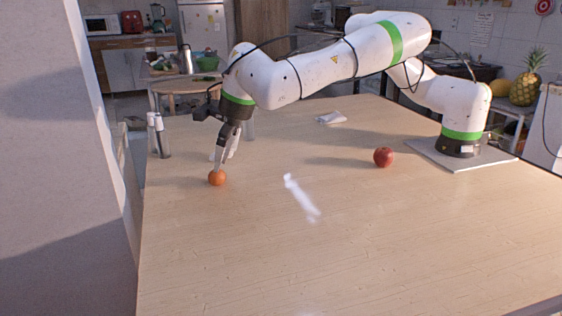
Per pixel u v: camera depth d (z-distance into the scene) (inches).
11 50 29.10
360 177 44.31
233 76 34.74
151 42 195.67
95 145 34.39
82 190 35.77
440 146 49.53
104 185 36.31
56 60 30.43
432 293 27.16
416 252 31.44
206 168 47.64
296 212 37.60
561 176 43.55
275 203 39.31
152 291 28.02
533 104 66.96
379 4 173.54
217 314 25.86
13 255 36.16
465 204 38.22
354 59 33.66
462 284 27.91
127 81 199.73
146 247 32.95
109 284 41.33
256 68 31.78
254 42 217.35
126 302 43.17
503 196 39.49
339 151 51.65
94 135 33.98
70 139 33.41
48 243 36.86
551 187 41.01
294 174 45.46
